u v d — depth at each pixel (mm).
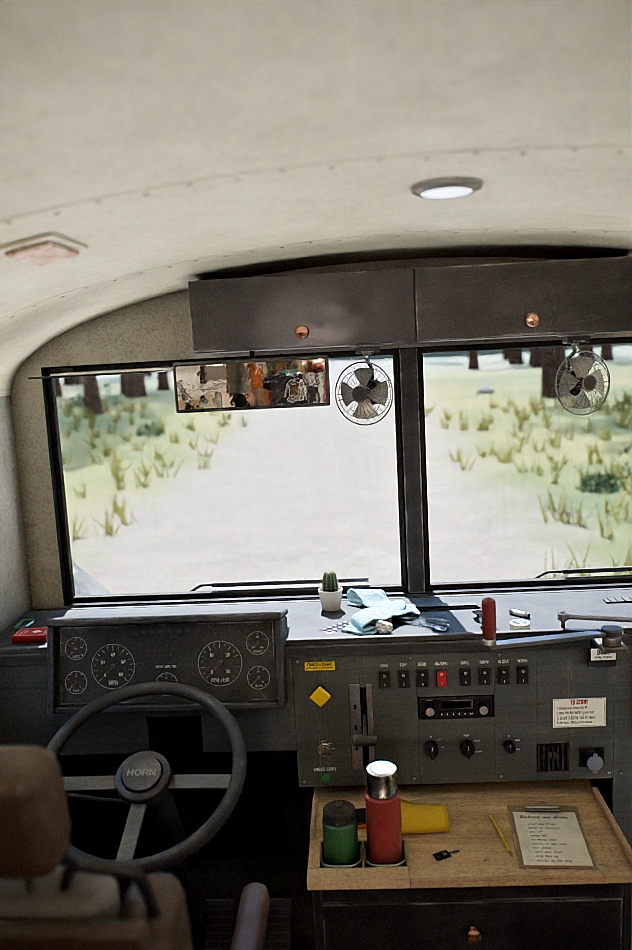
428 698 2006
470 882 1732
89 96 704
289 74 713
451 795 2053
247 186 1144
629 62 732
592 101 848
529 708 1998
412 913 1766
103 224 1242
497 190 1316
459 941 1770
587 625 2020
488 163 1121
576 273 1951
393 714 2018
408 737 2024
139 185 1047
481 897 1752
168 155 928
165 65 658
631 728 1993
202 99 753
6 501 2298
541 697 1993
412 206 1429
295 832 2368
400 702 2012
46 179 941
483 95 816
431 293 1974
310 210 1386
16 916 985
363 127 904
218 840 2384
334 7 583
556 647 1961
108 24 568
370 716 2019
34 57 605
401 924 1771
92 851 2410
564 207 1474
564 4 602
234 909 2294
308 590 2426
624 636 1949
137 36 595
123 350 2323
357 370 2078
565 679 1984
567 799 2003
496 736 2013
